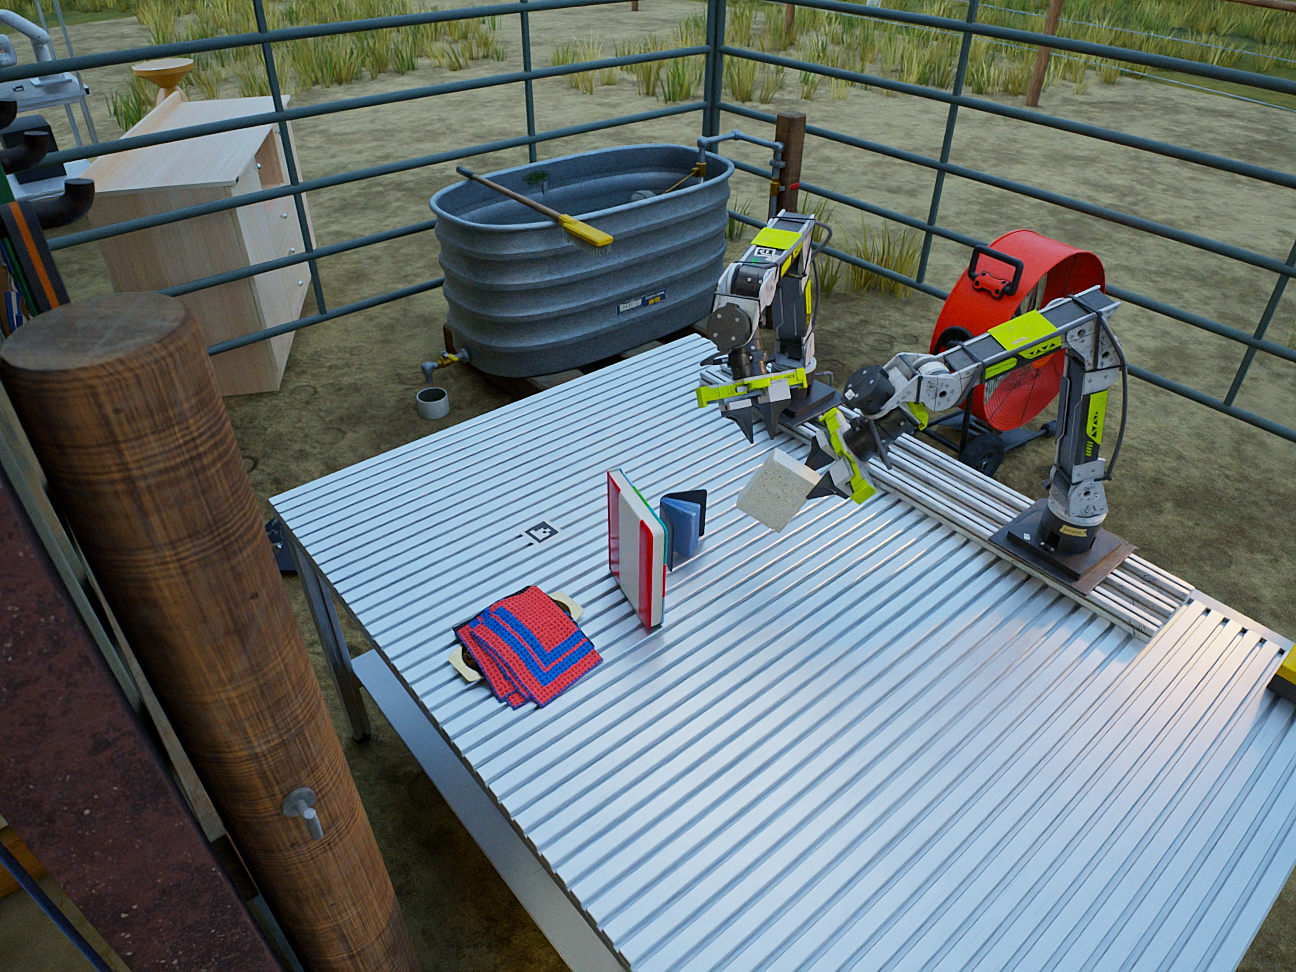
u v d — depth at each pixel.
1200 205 5.429
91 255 4.533
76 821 0.607
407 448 1.735
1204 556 2.582
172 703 0.679
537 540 1.505
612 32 10.706
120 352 0.514
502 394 3.330
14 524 0.486
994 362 1.157
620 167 3.610
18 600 0.507
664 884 0.999
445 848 1.799
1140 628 1.311
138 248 2.913
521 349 3.057
